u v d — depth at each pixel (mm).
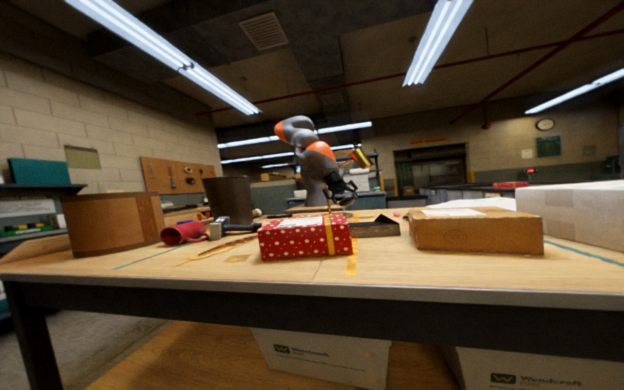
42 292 492
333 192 747
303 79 2947
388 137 4957
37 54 1654
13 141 1484
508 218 326
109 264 447
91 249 524
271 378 616
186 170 2876
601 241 322
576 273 251
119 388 623
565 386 445
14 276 441
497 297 231
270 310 350
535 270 267
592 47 2725
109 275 379
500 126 4418
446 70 3012
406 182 9008
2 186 1297
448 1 1362
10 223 1428
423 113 4730
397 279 273
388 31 2144
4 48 1497
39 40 1674
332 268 327
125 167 2176
